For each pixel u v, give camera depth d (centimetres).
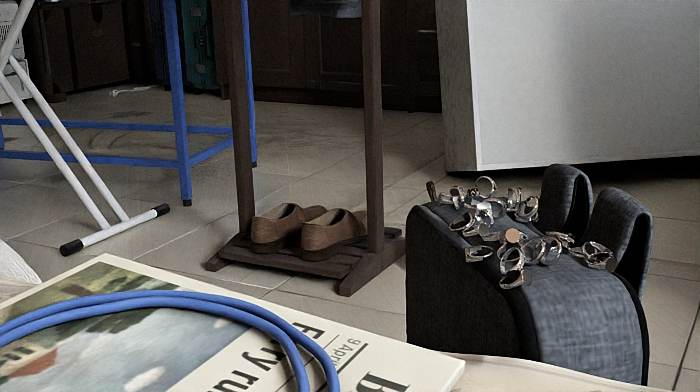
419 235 80.1
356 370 35.8
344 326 39.4
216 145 249.4
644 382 61.0
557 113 231.9
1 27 389.9
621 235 66.6
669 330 151.9
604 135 233.8
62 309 38.5
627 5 233.9
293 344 36.3
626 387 35.7
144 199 243.9
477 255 68.1
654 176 250.4
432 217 78.1
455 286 70.4
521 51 230.2
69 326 38.0
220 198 242.3
